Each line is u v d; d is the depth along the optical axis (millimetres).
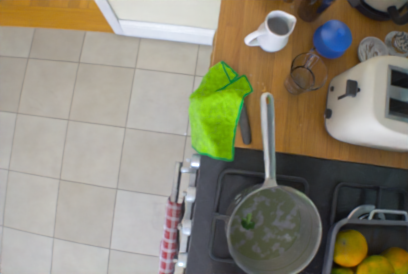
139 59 1627
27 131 1590
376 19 708
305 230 601
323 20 712
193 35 1535
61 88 1610
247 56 702
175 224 812
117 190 1573
